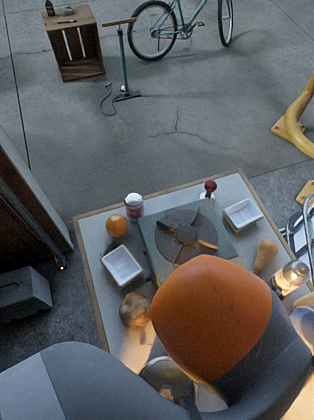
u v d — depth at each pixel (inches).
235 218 39.55
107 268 34.75
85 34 106.10
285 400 9.39
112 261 36.28
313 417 29.35
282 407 9.37
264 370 9.77
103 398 7.64
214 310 9.98
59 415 7.15
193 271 10.79
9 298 55.15
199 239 34.57
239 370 9.89
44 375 7.97
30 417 7.05
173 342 10.45
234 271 11.03
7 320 62.22
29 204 51.98
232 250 35.00
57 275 70.14
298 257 58.73
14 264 68.97
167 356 28.80
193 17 106.25
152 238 35.60
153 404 8.33
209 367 10.10
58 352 8.78
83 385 7.74
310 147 71.60
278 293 19.09
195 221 36.82
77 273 70.48
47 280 67.85
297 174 86.89
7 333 63.45
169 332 10.48
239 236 39.34
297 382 9.62
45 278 66.68
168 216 37.06
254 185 84.59
